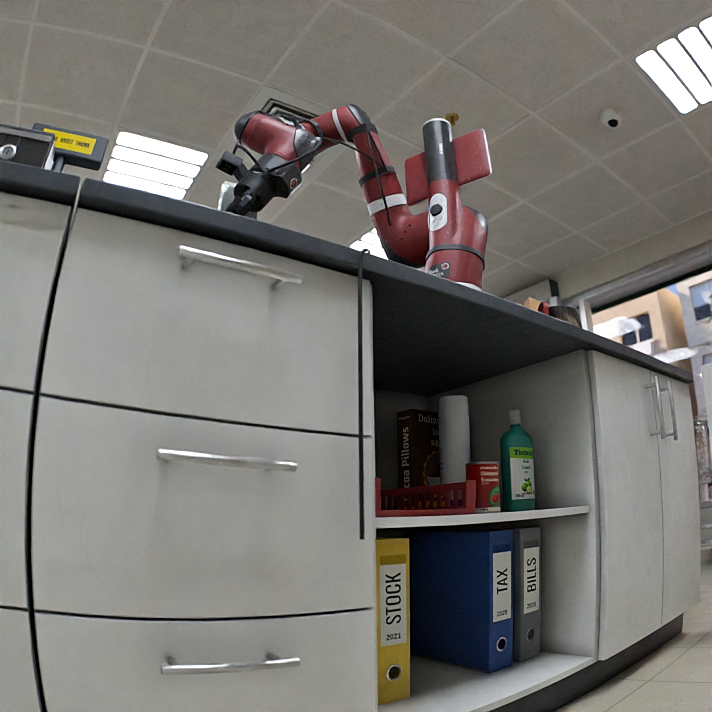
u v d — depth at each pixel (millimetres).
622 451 1147
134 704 460
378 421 1469
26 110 2084
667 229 3390
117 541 513
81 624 459
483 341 1114
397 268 828
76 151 1068
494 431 1355
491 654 974
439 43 1988
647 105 2219
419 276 852
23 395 489
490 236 3657
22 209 524
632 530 1110
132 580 510
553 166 2828
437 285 871
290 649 593
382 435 1465
